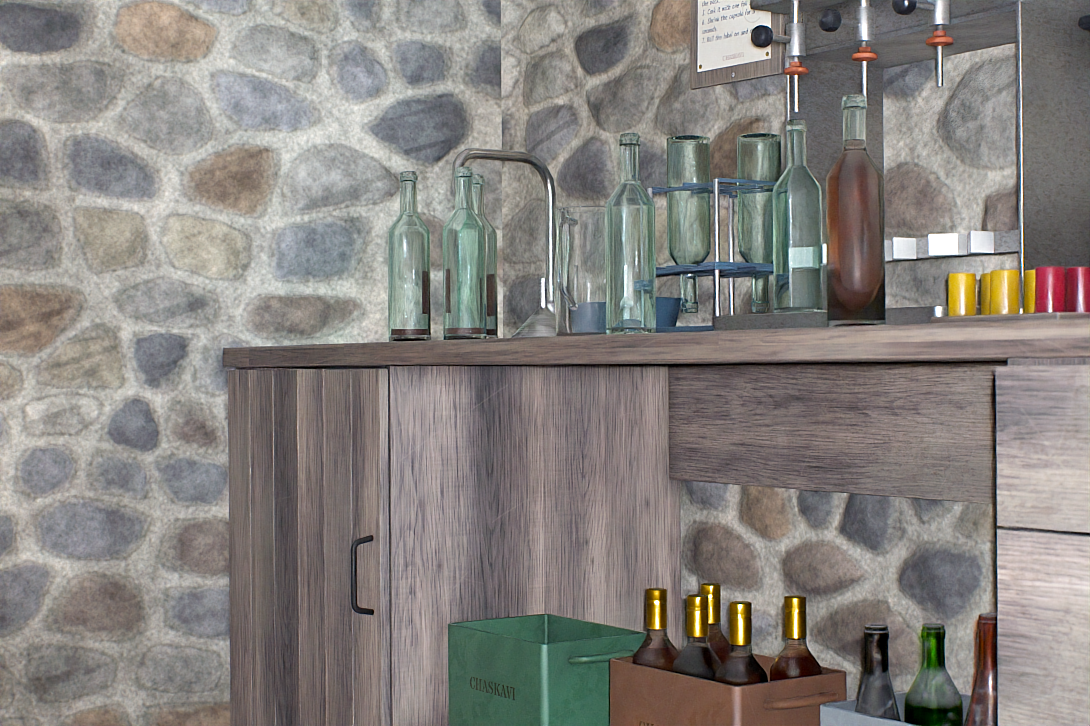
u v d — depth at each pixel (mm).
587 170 3743
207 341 3640
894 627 3019
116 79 3533
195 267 3616
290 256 3729
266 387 3469
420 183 3920
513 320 3994
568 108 3817
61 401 3462
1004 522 1936
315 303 3760
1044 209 2507
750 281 3339
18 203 3426
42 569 3439
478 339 2823
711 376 3329
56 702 3459
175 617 3590
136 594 3549
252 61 3690
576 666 2867
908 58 2897
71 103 3469
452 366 3173
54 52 3462
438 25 3933
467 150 3559
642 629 3402
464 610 3183
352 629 3182
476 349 2818
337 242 3788
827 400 3070
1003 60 2824
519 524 3249
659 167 3544
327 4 3787
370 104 3848
